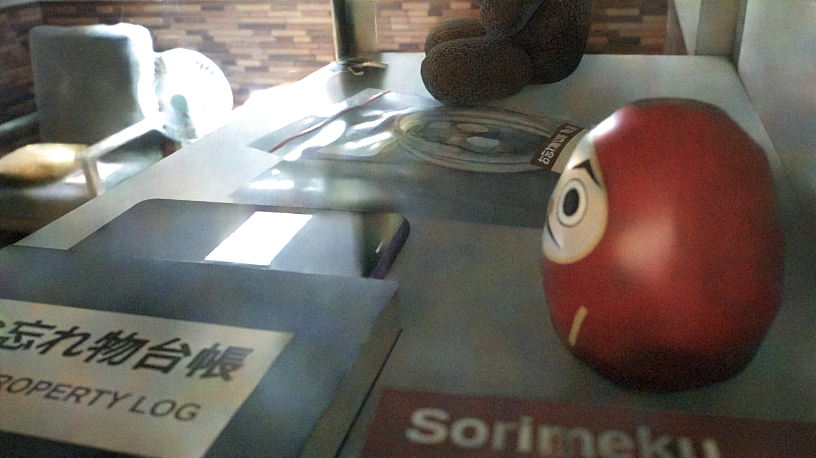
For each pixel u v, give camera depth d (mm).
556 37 532
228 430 193
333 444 209
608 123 220
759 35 642
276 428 192
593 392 233
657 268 197
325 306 250
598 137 218
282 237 329
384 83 637
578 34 542
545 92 581
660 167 197
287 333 235
